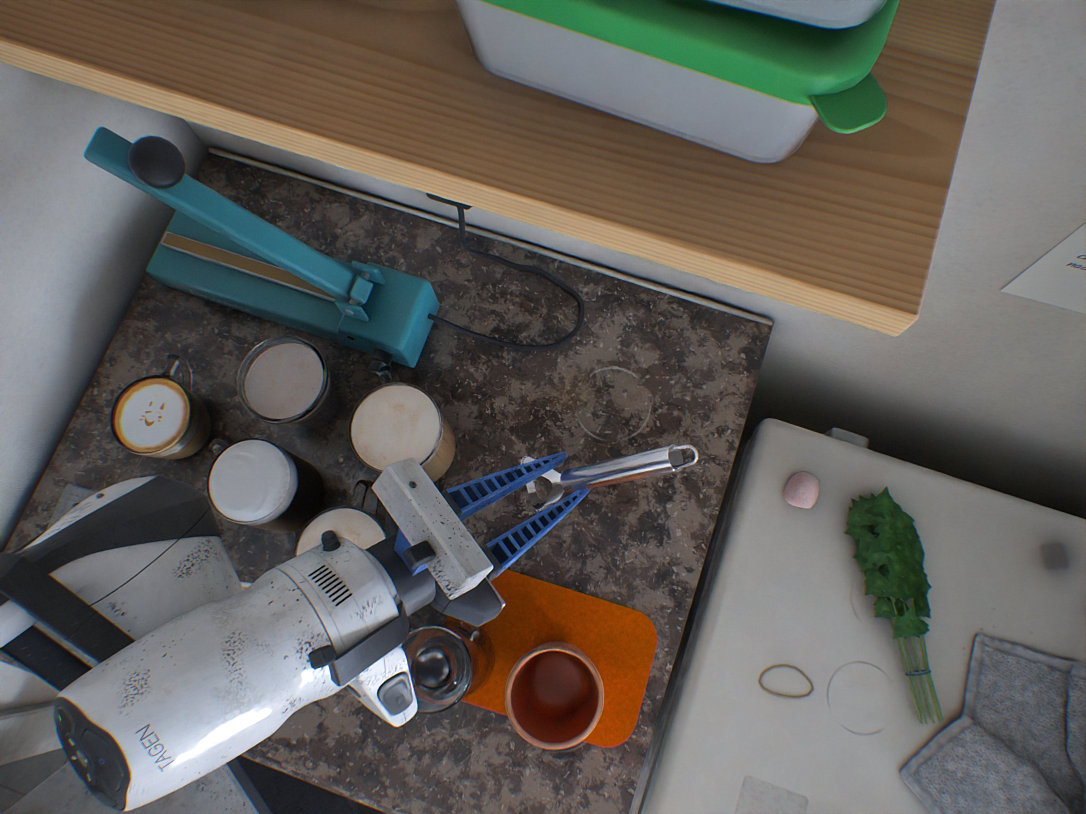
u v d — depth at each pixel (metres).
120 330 0.832
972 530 0.818
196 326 0.831
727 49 0.232
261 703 0.415
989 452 0.970
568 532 0.767
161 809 0.841
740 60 0.233
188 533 0.484
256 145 0.846
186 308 0.837
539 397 0.803
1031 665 0.778
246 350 0.823
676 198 0.291
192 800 0.843
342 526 0.686
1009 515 0.821
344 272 0.732
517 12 0.251
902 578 0.774
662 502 0.773
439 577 0.460
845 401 0.972
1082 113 0.436
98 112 0.728
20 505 0.793
